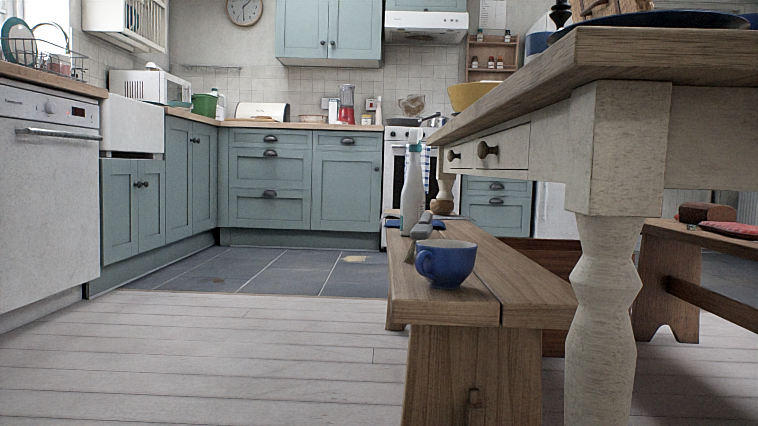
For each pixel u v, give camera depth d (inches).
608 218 21.38
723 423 51.99
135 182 99.76
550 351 68.88
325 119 162.53
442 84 166.86
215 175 146.16
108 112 88.67
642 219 21.58
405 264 35.93
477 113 38.18
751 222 156.76
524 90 25.14
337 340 73.06
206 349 67.96
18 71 66.16
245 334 74.38
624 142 20.89
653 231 70.20
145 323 77.94
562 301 27.03
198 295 95.18
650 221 75.64
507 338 32.32
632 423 51.39
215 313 84.21
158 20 142.37
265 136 146.43
